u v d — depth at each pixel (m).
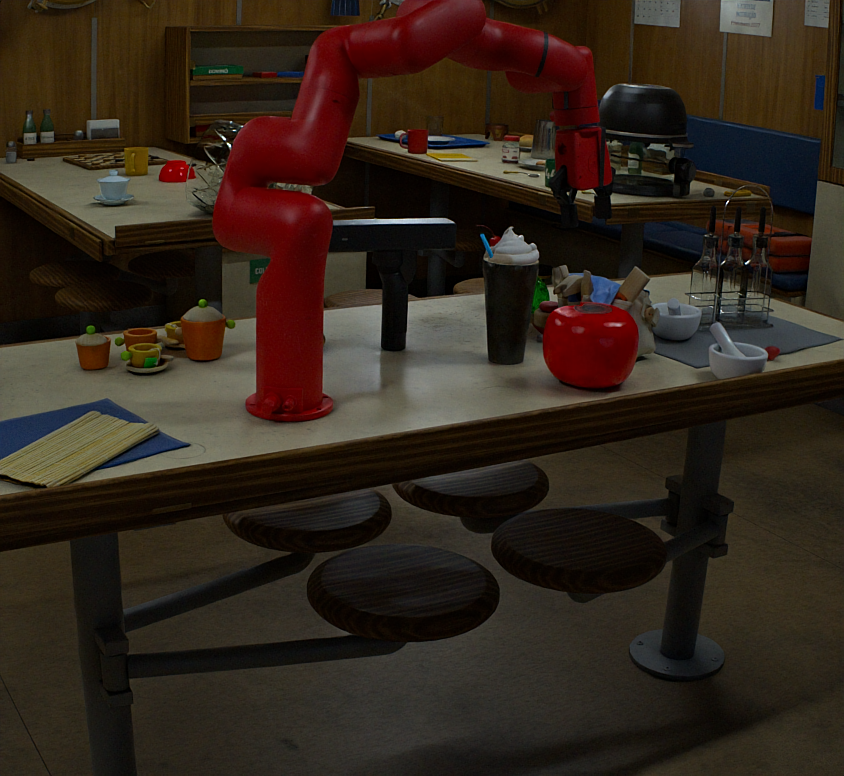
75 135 4.543
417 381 1.952
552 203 3.872
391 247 2.043
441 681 2.516
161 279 4.975
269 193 1.710
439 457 1.657
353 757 2.242
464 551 3.122
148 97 4.721
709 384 1.876
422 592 1.924
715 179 4.281
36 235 4.658
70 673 2.472
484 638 2.695
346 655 1.959
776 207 4.785
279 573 2.218
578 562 2.039
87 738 2.249
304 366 1.748
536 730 2.346
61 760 2.171
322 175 1.708
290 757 2.233
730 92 4.906
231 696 2.428
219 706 2.390
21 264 4.660
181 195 3.630
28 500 1.384
